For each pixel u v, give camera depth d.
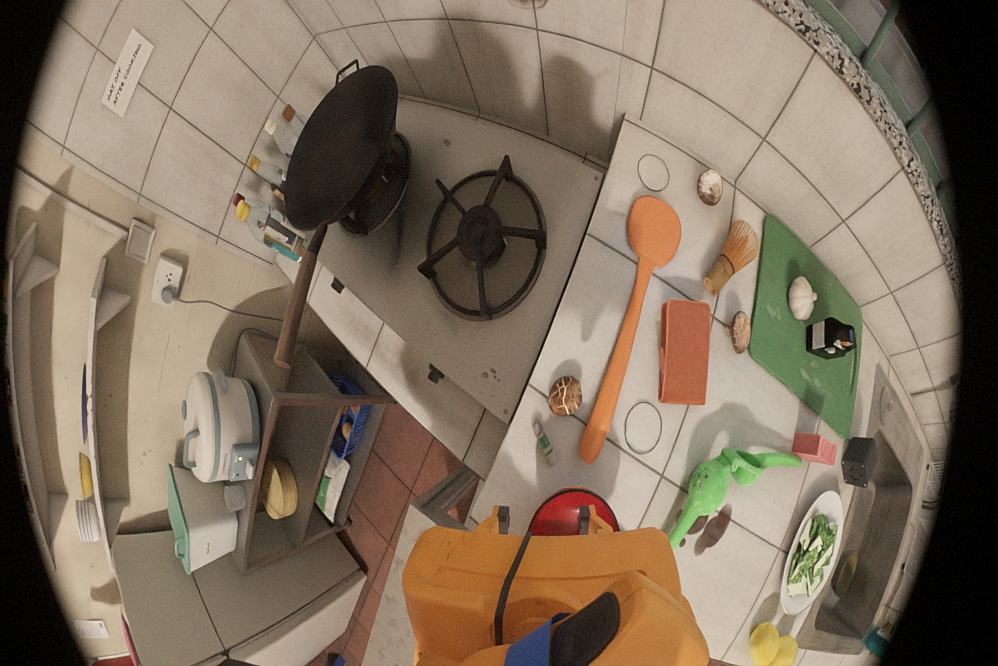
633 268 0.371
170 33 0.245
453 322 0.483
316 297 0.727
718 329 0.318
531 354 0.436
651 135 0.392
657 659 0.055
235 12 0.386
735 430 0.285
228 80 0.464
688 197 0.359
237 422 0.558
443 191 0.481
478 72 0.540
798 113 0.166
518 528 0.357
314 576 0.953
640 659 0.056
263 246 0.775
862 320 0.188
